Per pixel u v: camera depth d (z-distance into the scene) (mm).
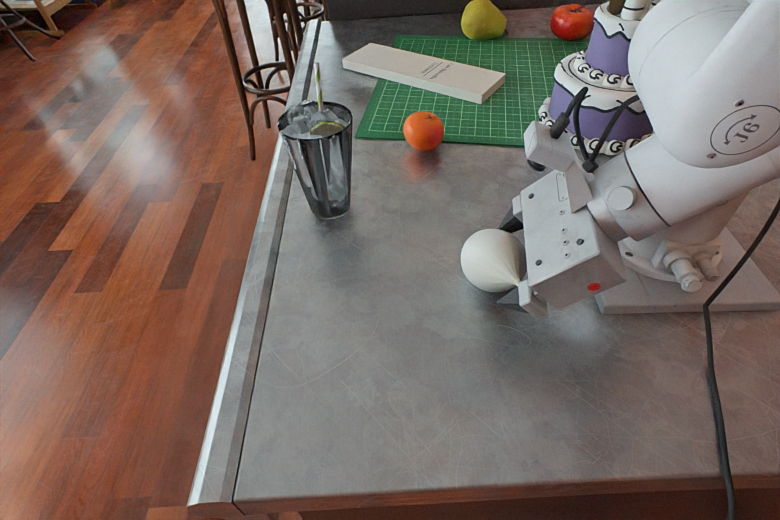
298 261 554
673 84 262
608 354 446
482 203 615
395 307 498
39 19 3682
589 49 656
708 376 426
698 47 259
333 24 1116
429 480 373
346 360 455
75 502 1129
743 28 222
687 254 461
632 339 457
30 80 2882
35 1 3261
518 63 910
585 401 414
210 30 3395
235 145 2251
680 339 455
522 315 484
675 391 417
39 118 2531
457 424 404
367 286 521
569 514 519
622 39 604
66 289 1626
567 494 390
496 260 448
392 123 766
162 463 1183
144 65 2990
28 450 1226
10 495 1150
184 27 3462
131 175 2109
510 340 463
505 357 449
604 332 464
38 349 1451
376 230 586
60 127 2452
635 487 382
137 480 1157
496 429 400
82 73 2935
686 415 401
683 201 343
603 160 672
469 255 472
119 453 1207
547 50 948
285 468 384
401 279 526
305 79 897
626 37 596
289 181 668
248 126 2032
